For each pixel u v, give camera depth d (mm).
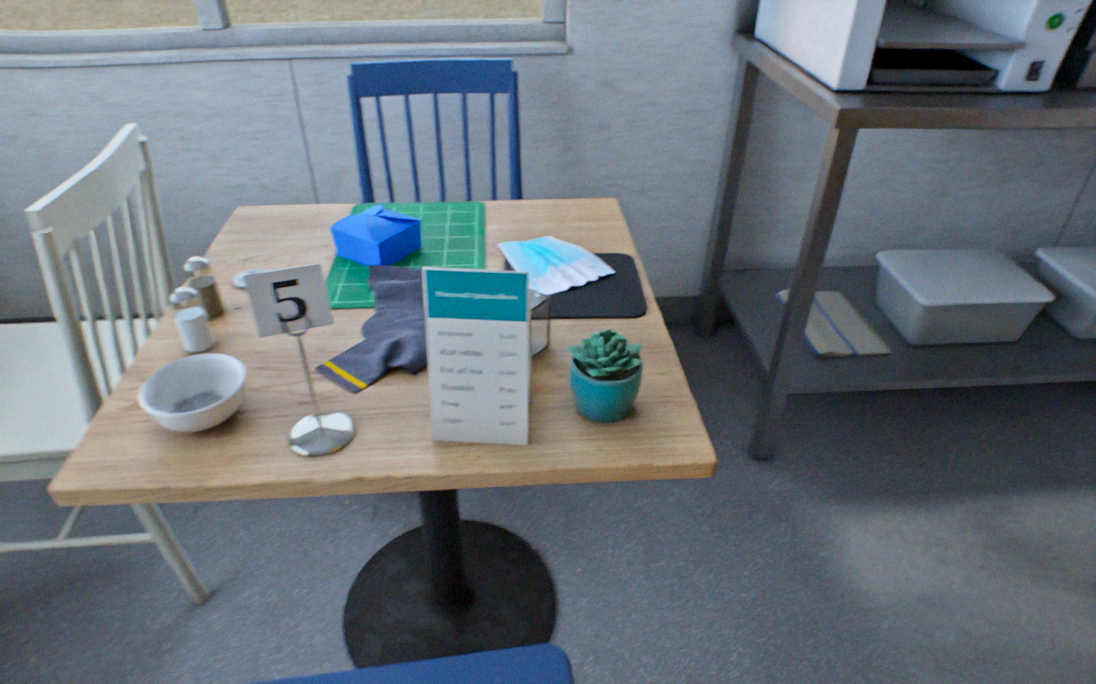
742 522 1608
